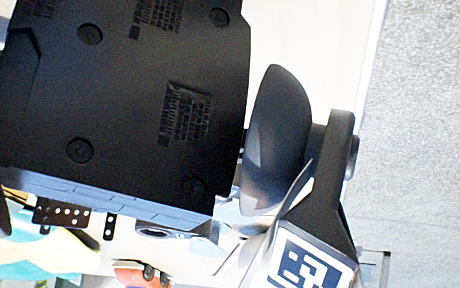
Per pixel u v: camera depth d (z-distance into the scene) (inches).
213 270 23.62
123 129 5.88
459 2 48.83
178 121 6.17
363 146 76.20
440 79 59.71
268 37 8.53
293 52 8.80
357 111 10.30
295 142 5.49
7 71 5.67
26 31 5.88
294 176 5.66
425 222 100.54
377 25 8.03
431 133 70.63
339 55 8.72
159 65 6.30
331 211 4.97
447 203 91.11
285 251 5.13
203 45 6.61
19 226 18.20
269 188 5.50
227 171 6.29
